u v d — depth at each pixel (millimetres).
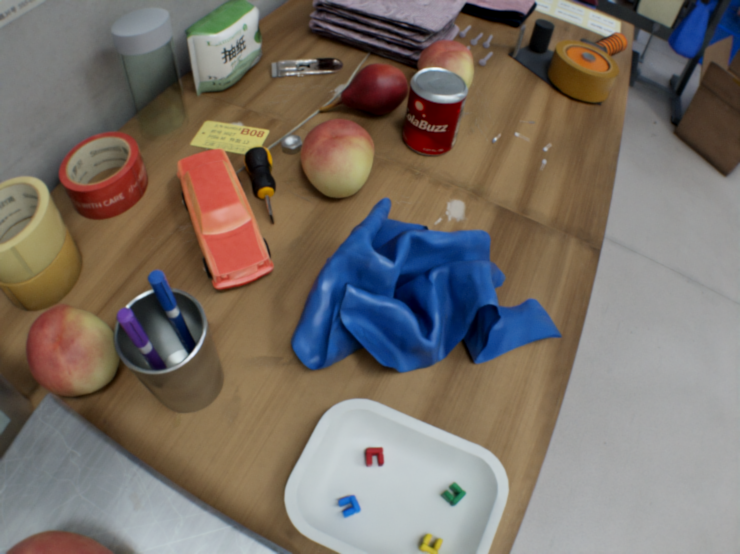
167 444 390
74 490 270
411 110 569
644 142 1981
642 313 1463
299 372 438
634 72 2155
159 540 260
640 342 1402
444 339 447
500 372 451
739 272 1600
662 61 2490
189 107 640
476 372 449
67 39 480
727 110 1758
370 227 416
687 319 1461
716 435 1230
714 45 1773
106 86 576
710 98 1800
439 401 431
